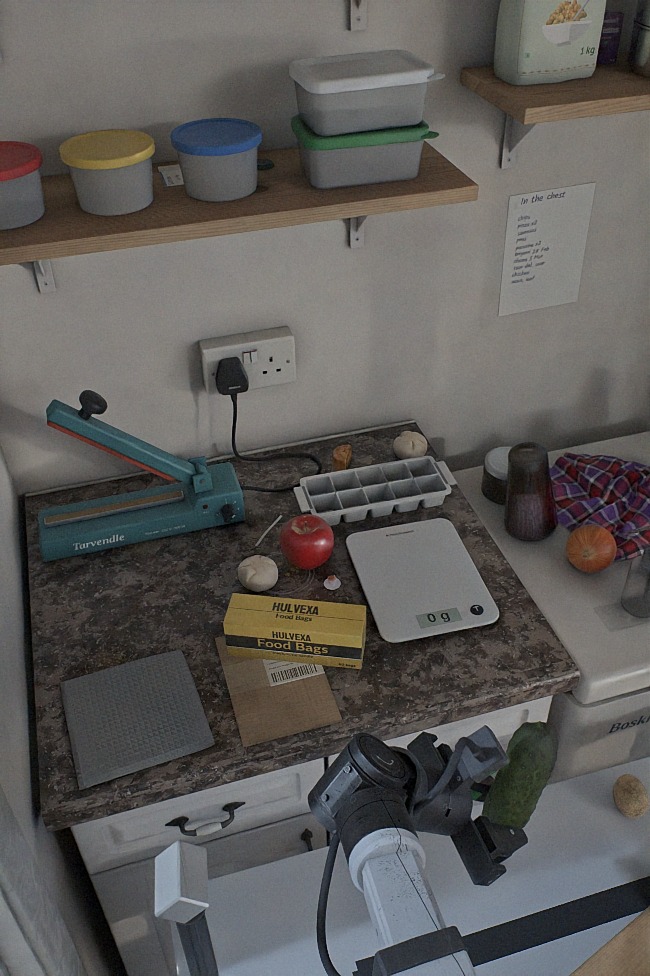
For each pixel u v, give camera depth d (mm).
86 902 1283
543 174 1356
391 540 1312
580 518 1450
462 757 784
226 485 1343
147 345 1338
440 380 1546
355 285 1379
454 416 1608
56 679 1144
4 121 1092
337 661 1138
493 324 1505
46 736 1076
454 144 1283
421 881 624
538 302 1503
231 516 1326
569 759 1328
